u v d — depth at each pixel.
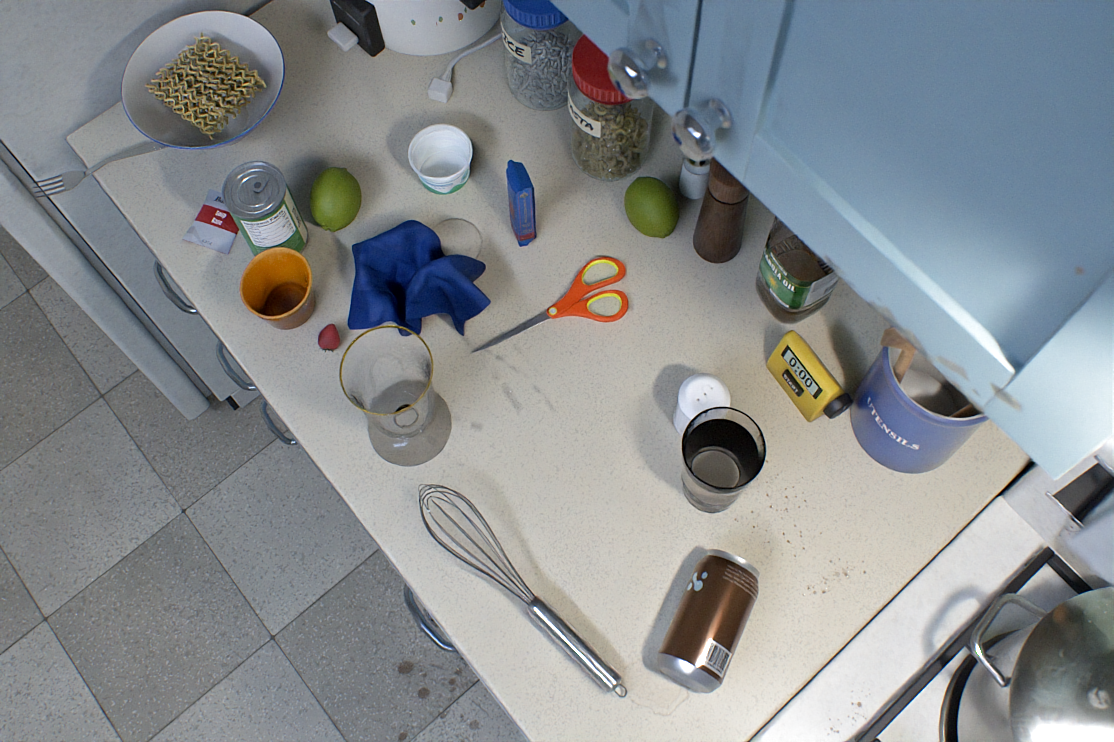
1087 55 0.431
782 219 0.691
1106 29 0.416
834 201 0.635
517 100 1.322
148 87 1.251
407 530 1.126
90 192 1.449
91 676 1.968
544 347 1.202
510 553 1.114
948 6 0.475
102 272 1.596
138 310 1.717
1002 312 0.579
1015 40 0.456
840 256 0.662
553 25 1.191
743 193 1.113
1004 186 0.517
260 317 1.165
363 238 1.261
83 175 1.298
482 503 1.135
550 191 1.279
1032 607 0.946
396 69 1.352
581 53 1.150
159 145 1.310
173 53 1.295
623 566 1.106
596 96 1.143
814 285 1.116
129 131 1.326
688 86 0.688
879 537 1.111
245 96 1.253
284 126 1.324
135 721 1.936
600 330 1.208
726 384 1.180
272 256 1.194
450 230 1.262
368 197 1.282
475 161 1.298
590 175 1.275
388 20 1.282
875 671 1.088
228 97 1.264
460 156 1.300
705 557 1.060
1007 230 0.535
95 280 1.580
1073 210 0.490
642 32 0.688
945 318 0.611
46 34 1.230
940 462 1.112
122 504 2.091
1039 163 0.489
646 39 0.689
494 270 1.241
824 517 1.121
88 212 1.472
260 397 2.170
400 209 1.275
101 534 2.070
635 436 1.160
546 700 1.058
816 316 1.209
